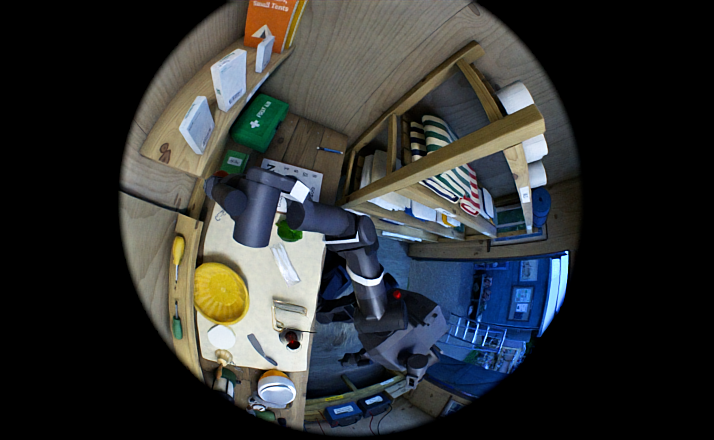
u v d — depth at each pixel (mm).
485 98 228
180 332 180
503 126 188
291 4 162
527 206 394
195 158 182
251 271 501
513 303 2069
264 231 216
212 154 205
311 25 301
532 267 1985
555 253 572
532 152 264
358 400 832
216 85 157
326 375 1162
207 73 195
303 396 396
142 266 126
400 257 2015
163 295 188
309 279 605
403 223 966
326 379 1140
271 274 537
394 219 921
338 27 310
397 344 368
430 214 985
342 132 836
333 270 1215
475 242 1300
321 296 983
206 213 454
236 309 413
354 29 314
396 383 1093
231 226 499
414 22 254
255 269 511
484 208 814
